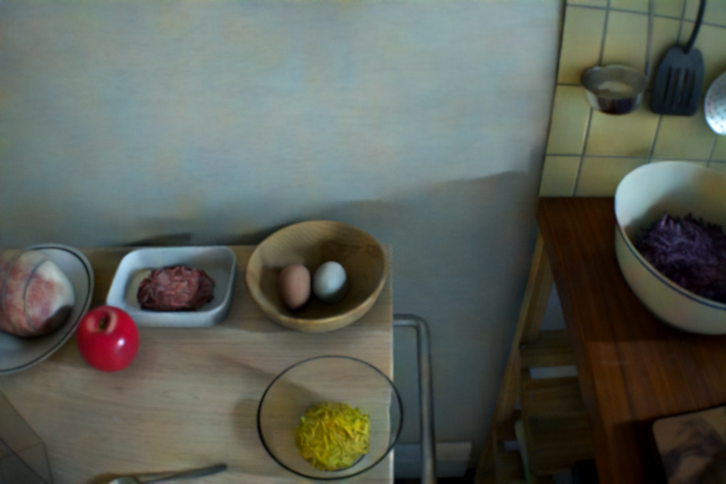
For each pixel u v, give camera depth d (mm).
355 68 667
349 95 692
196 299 689
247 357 643
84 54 644
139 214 831
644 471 464
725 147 702
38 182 789
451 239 852
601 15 591
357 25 628
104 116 711
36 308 614
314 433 532
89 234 863
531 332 907
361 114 711
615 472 469
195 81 678
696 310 498
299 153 753
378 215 823
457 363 1069
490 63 655
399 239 854
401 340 1021
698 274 561
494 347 1033
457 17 616
